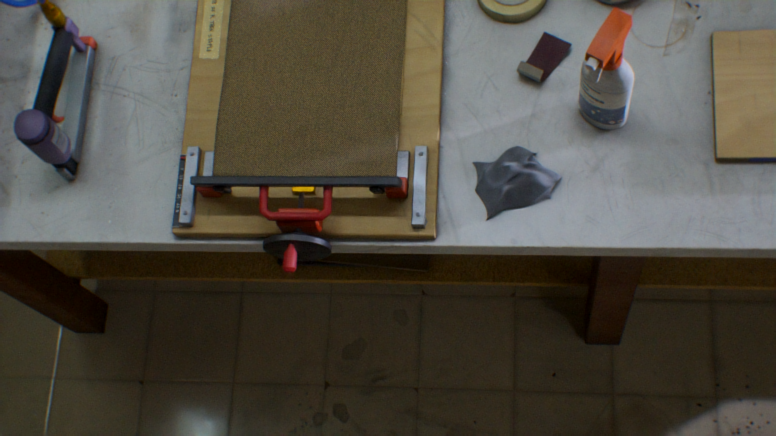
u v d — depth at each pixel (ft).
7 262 6.698
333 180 4.988
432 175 5.194
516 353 7.706
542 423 7.531
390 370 7.789
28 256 6.963
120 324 8.177
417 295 7.936
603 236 5.048
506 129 5.280
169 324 8.125
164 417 7.907
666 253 5.058
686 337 7.584
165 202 5.403
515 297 7.833
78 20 5.799
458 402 7.653
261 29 5.522
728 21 5.299
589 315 6.932
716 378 7.471
